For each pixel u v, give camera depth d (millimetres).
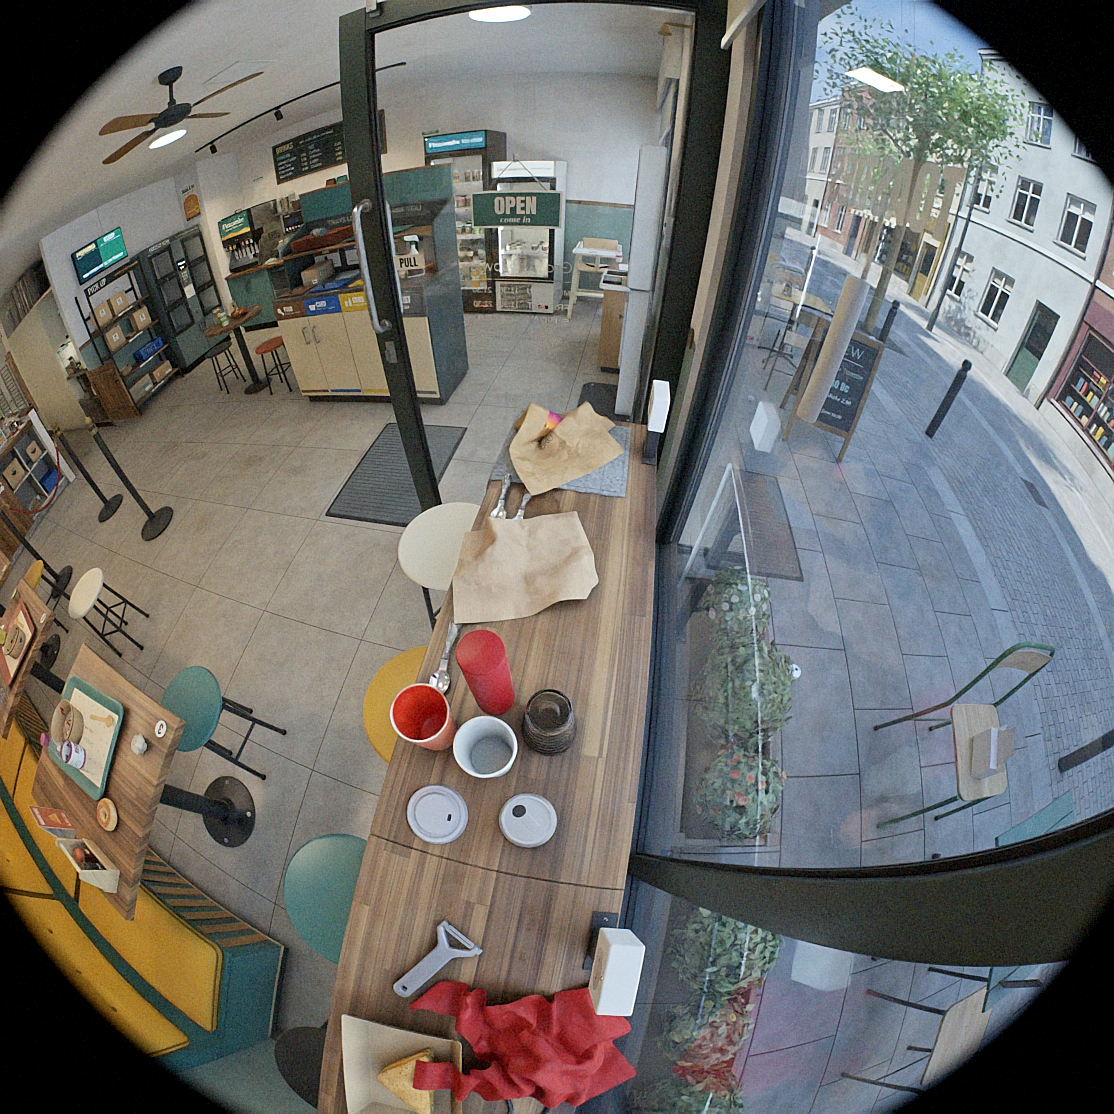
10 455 1581
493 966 349
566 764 541
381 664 1585
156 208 2206
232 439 2587
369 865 425
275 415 2764
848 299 185
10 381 2353
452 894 413
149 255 2286
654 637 1165
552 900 416
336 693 1486
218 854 964
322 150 2816
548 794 513
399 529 2042
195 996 333
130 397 2572
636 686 619
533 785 520
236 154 2595
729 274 699
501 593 716
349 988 293
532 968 350
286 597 1753
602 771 535
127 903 330
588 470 917
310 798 1203
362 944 345
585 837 475
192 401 3079
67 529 1954
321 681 1511
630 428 1028
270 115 1817
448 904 403
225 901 843
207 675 1032
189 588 1733
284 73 1056
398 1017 276
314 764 1290
